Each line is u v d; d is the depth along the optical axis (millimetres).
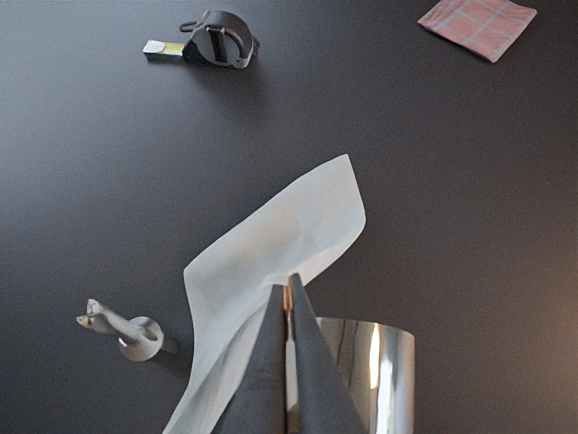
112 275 382
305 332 127
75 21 550
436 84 468
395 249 382
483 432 309
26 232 406
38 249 397
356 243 387
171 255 389
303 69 485
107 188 425
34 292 377
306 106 460
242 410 95
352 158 428
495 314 351
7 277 385
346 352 230
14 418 326
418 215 396
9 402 332
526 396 319
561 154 421
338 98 464
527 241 379
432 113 450
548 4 531
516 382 325
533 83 466
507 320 348
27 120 473
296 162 428
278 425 91
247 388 103
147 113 466
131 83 489
